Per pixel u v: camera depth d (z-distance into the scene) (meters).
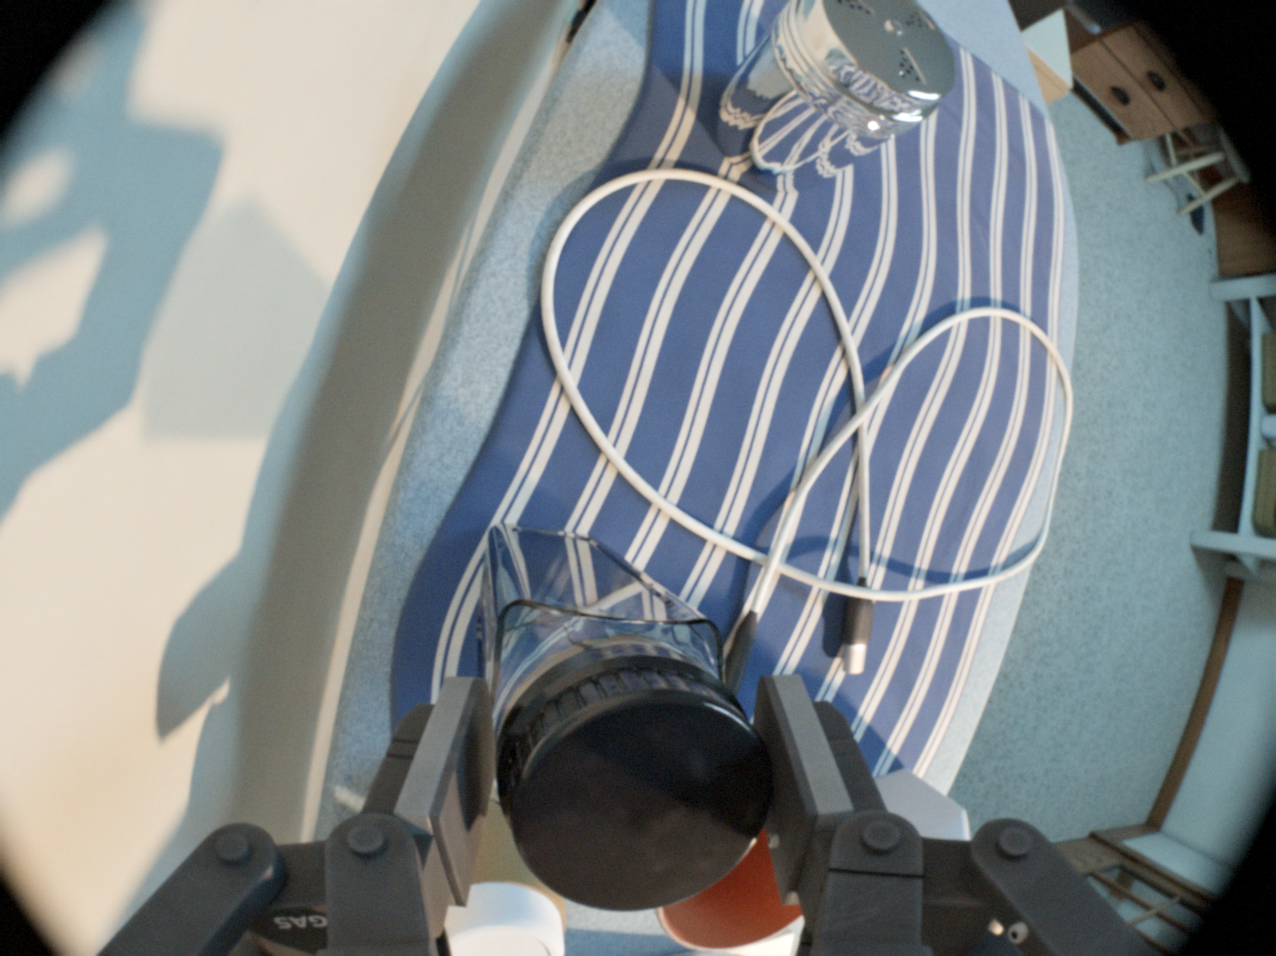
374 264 0.335
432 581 0.257
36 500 0.089
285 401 0.261
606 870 0.090
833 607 0.302
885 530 0.306
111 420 0.115
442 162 0.396
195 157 0.108
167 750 0.192
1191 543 1.703
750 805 0.094
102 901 0.124
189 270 0.130
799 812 0.080
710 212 0.271
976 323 0.311
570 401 0.264
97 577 0.123
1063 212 0.326
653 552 0.278
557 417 0.264
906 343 0.300
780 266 0.281
